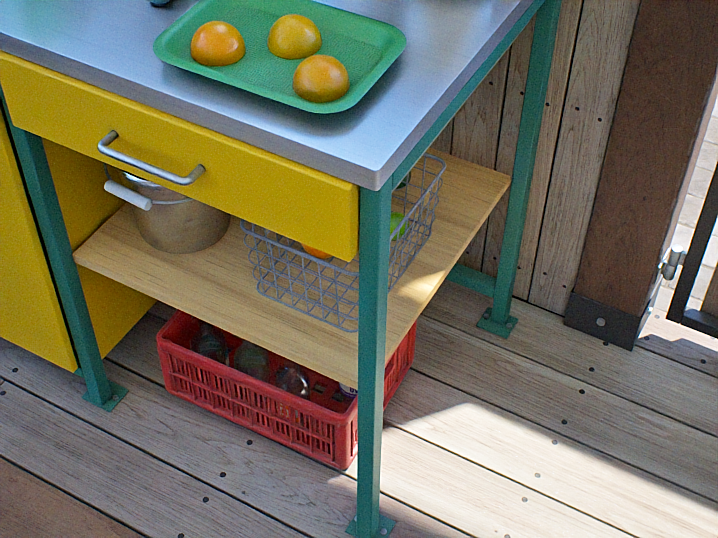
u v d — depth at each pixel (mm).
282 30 1326
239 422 1970
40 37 1372
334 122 1252
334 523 1846
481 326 2159
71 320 1844
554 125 1868
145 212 1676
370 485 1689
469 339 2141
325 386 2049
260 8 1413
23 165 1588
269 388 1838
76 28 1387
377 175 1199
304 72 1268
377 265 1317
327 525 1844
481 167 1900
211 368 1886
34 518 1849
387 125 1249
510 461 1938
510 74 1844
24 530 1833
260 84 1299
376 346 1433
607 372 2084
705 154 2555
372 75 1278
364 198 1247
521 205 1919
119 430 1980
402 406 2023
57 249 1705
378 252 1300
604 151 1849
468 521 1851
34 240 1694
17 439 1964
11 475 1910
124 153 1403
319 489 1894
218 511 1861
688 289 2019
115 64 1331
